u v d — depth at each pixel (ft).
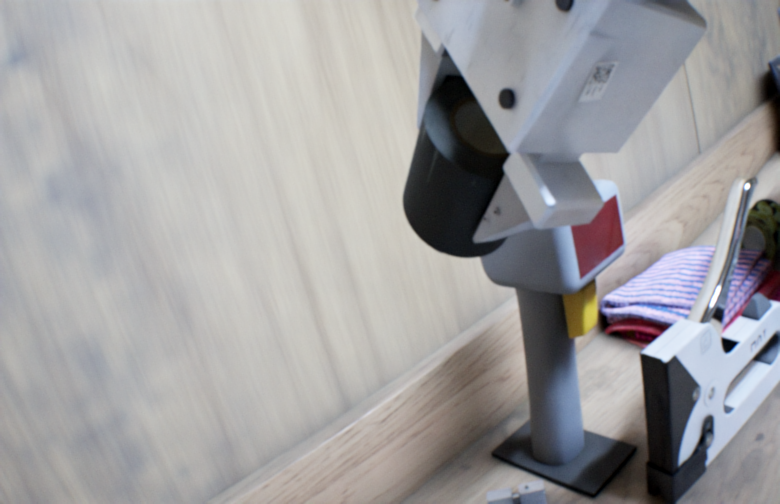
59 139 1.036
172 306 1.199
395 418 1.463
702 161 2.322
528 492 1.309
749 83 2.818
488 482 1.465
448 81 0.801
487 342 1.624
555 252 1.097
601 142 0.652
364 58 1.420
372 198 1.463
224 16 1.210
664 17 0.512
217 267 1.251
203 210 1.224
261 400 1.330
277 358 1.347
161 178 1.166
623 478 1.305
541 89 0.552
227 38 1.220
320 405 1.419
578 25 0.500
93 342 1.104
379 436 1.439
